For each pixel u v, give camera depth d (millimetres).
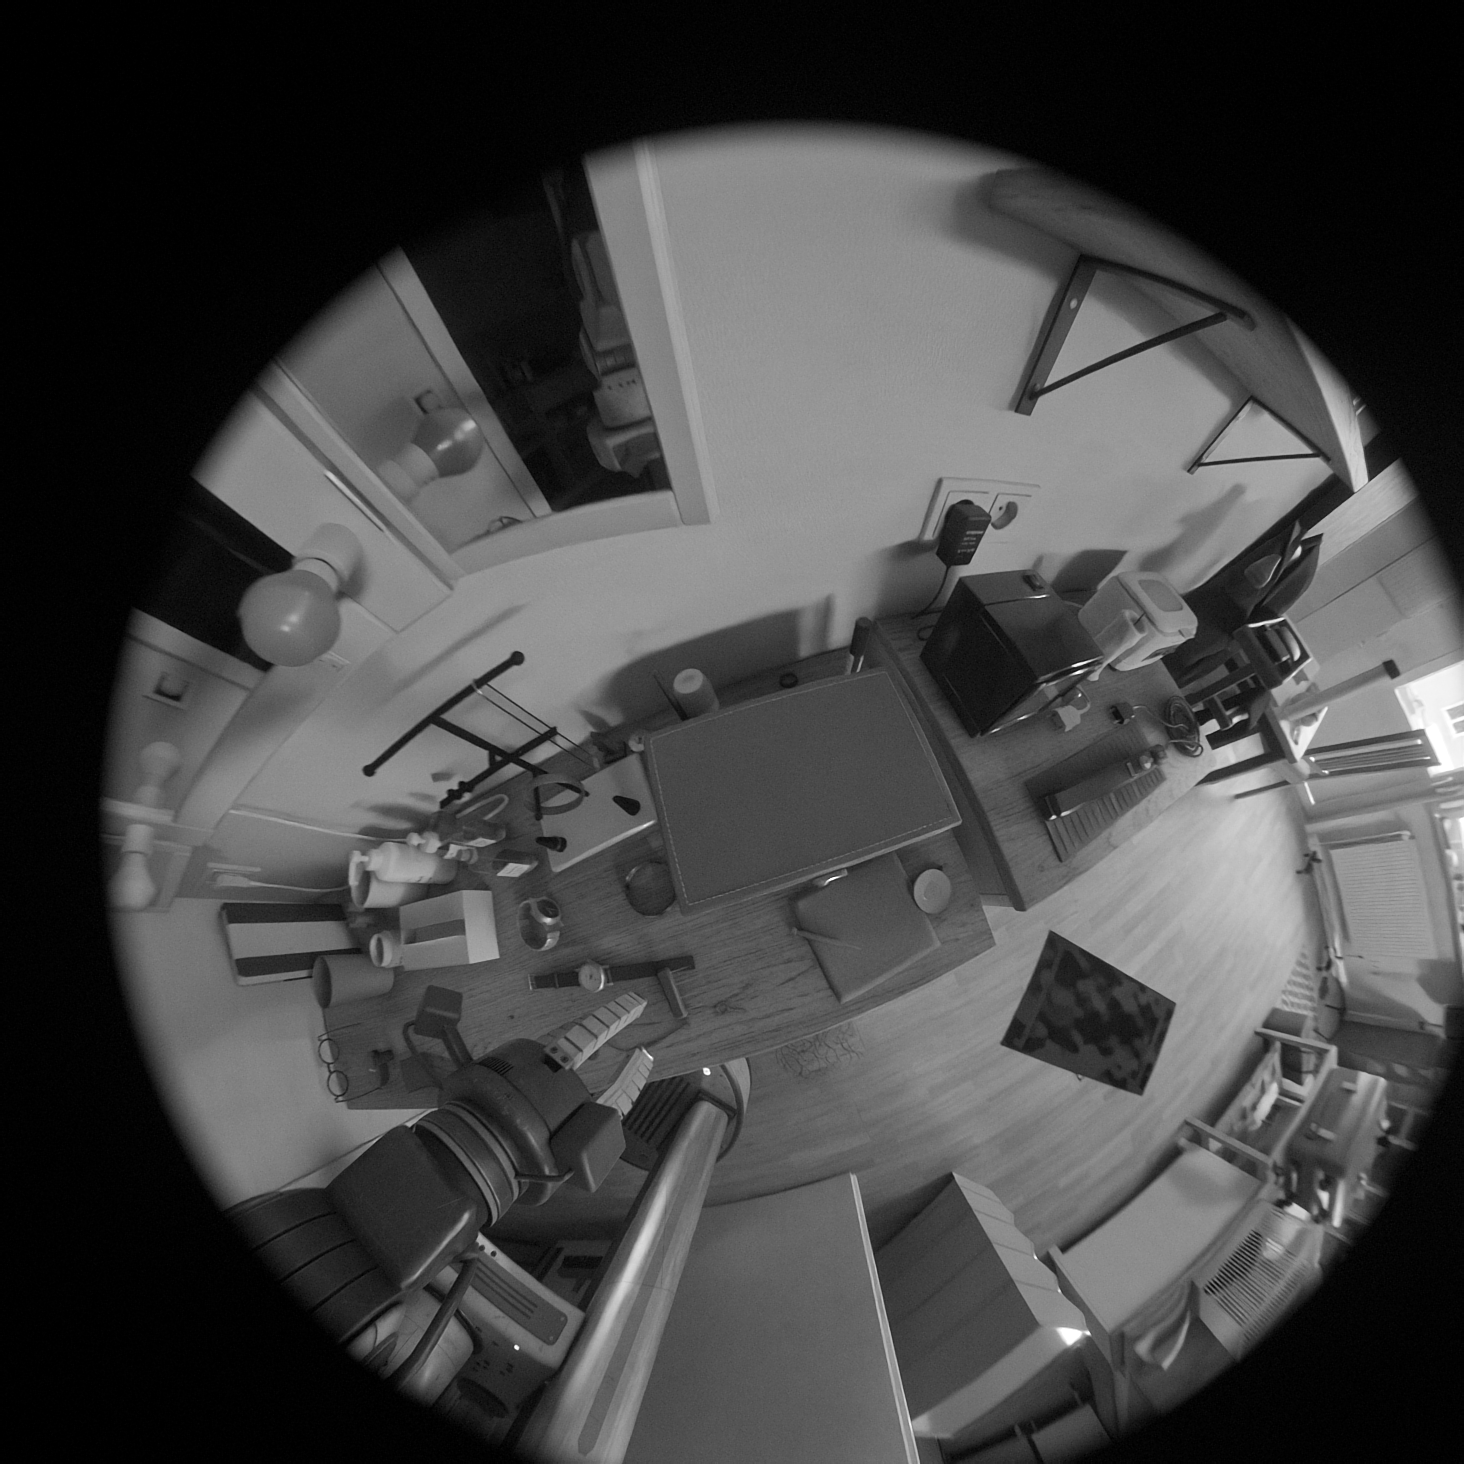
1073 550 334
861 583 330
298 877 259
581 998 326
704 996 333
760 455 166
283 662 53
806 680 423
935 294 71
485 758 331
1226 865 1103
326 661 104
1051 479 217
